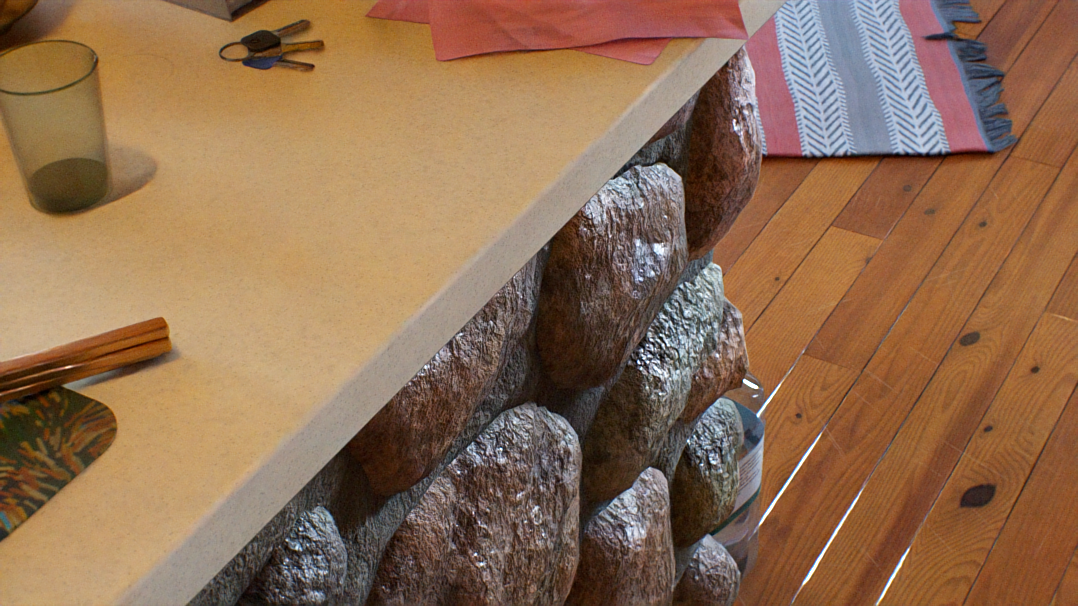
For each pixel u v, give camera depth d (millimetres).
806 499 2069
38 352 846
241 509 806
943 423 2172
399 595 1058
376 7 1185
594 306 1182
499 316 1040
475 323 1024
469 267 938
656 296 1262
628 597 1391
